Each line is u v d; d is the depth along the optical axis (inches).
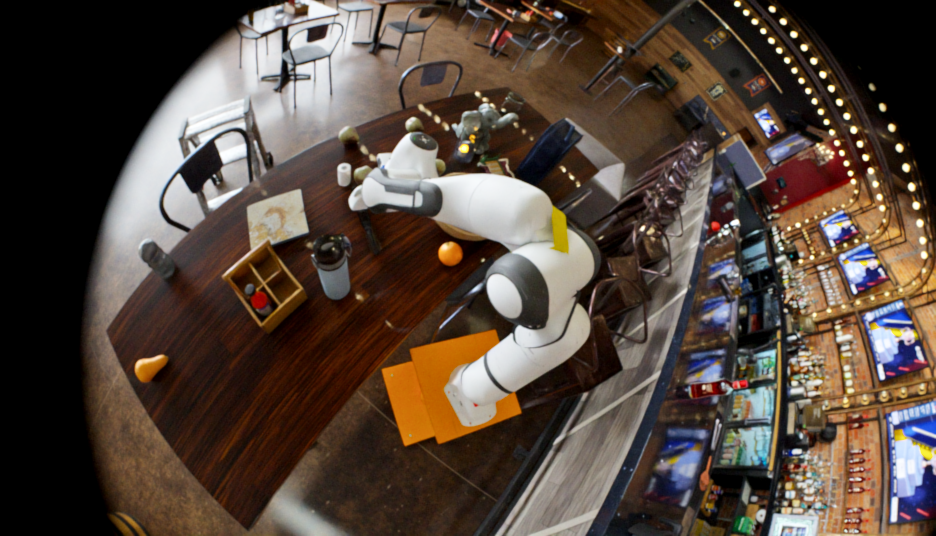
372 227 31.88
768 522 74.40
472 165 41.57
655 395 46.61
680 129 263.56
